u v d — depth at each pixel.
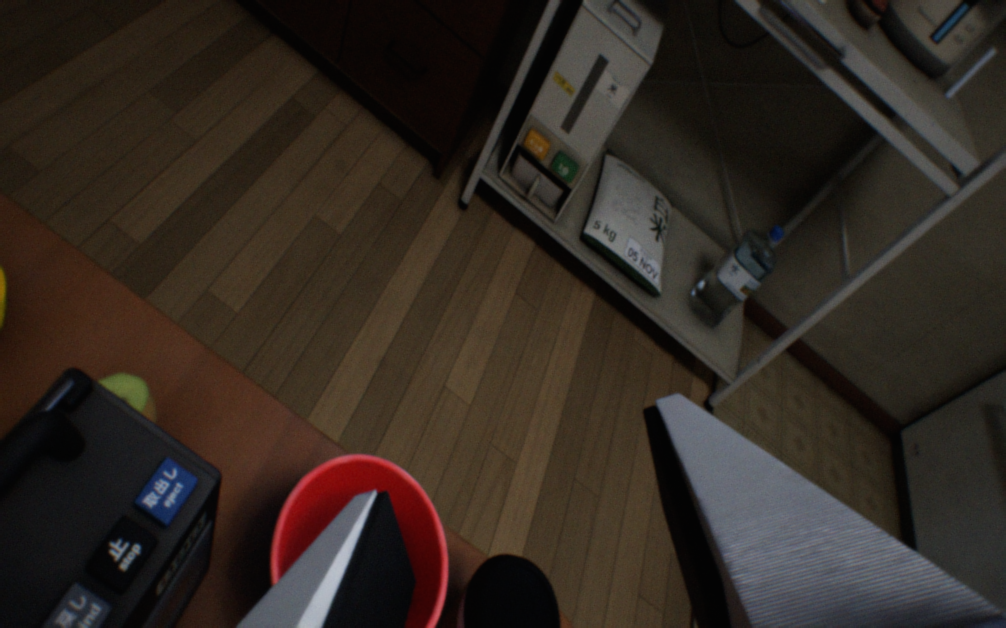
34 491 0.259
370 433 1.256
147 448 0.287
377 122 1.691
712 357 1.677
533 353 1.567
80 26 1.381
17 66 1.263
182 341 0.457
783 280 1.981
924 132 1.170
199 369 0.453
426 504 0.386
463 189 1.729
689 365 1.838
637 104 1.826
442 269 1.554
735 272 1.604
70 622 0.241
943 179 1.212
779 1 1.101
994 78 1.473
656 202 1.784
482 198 1.749
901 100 1.153
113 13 1.440
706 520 0.054
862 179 1.715
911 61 1.282
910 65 1.262
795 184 1.791
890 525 1.939
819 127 1.678
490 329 1.537
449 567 0.473
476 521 1.276
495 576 0.374
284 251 1.360
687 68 1.716
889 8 1.270
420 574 0.392
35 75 1.273
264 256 1.330
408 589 0.088
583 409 1.559
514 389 1.484
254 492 0.432
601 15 1.274
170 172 1.317
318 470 0.362
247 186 1.393
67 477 0.267
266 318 1.265
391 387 1.328
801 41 1.168
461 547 0.485
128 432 0.286
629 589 1.375
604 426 1.566
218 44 1.549
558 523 1.368
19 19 1.316
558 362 1.593
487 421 1.405
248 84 1.535
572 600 1.296
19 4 1.333
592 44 1.316
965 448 1.838
